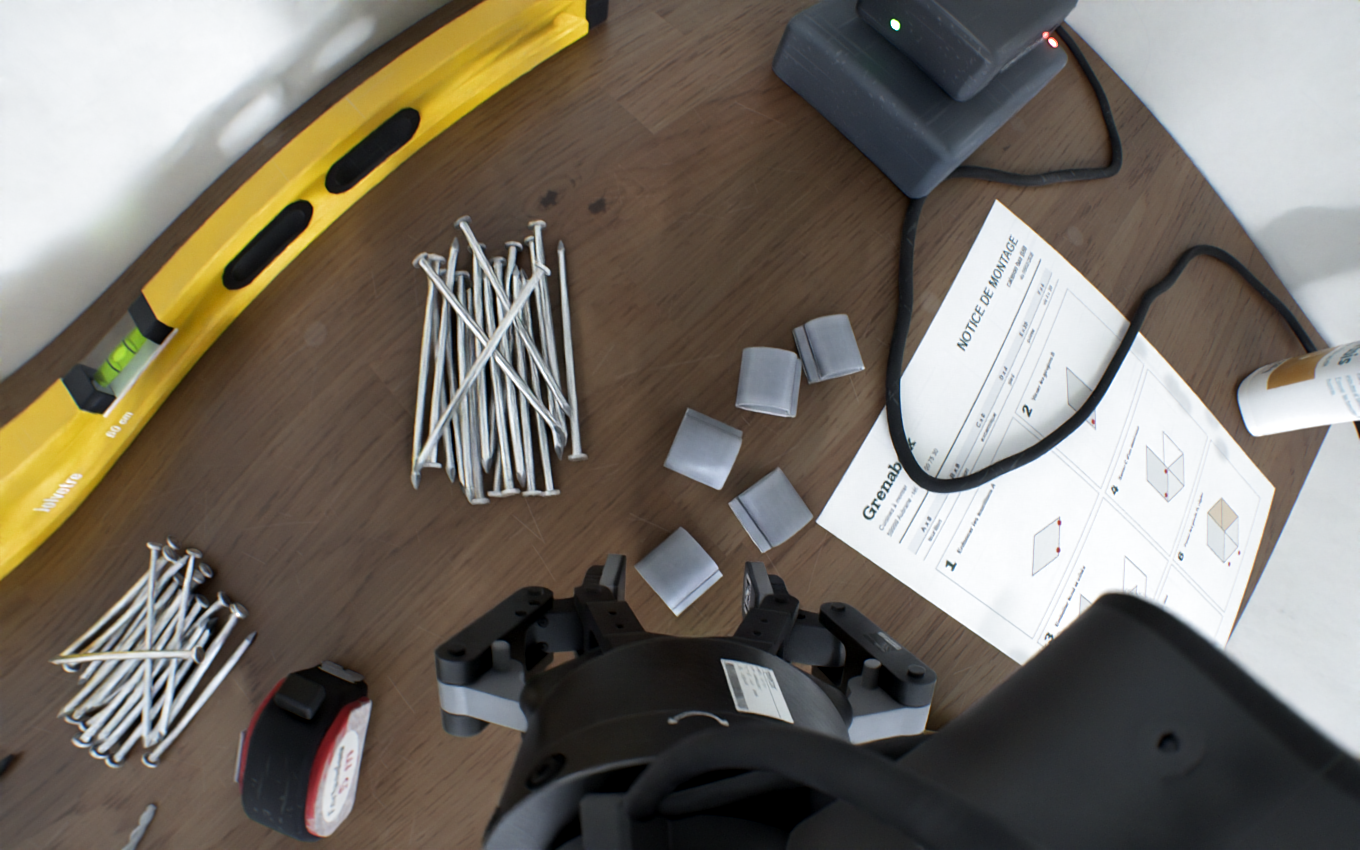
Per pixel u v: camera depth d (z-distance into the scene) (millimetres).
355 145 256
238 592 255
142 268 268
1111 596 63
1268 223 371
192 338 253
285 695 199
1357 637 538
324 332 280
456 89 282
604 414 292
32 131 191
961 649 298
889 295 320
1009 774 51
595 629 186
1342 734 651
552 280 298
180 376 261
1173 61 350
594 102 315
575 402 286
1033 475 316
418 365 284
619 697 113
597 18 314
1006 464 306
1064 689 55
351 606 263
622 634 173
